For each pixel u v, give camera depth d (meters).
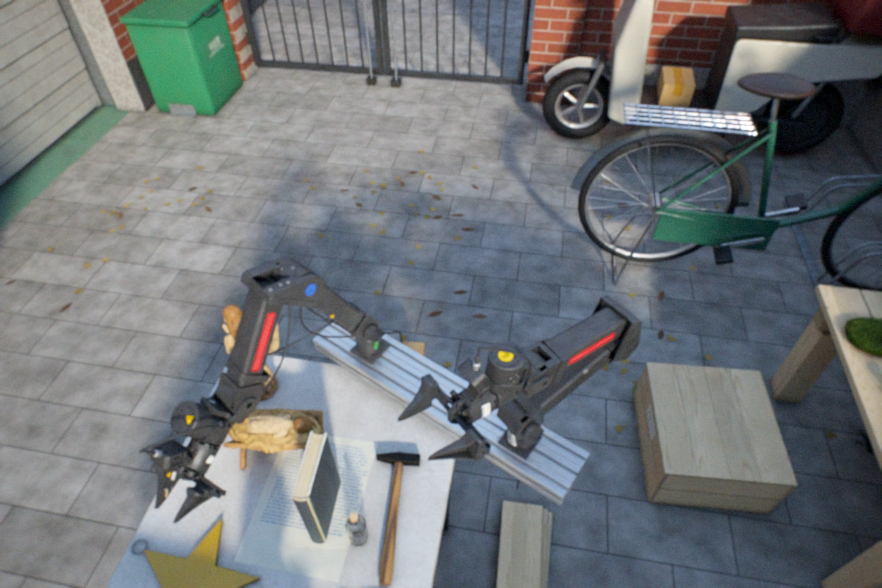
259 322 1.007
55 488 1.979
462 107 3.791
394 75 3.985
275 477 1.205
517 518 1.847
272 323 1.033
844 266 2.713
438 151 3.426
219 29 3.664
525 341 2.415
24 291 2.647
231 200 3.113
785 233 2.882
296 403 1.331
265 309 1.001
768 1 3.180
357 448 1.250
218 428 1.044
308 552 1.098
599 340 1.069
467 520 1.893
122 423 2.157
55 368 2.338
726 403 1.946
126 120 3.725
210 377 2.301
